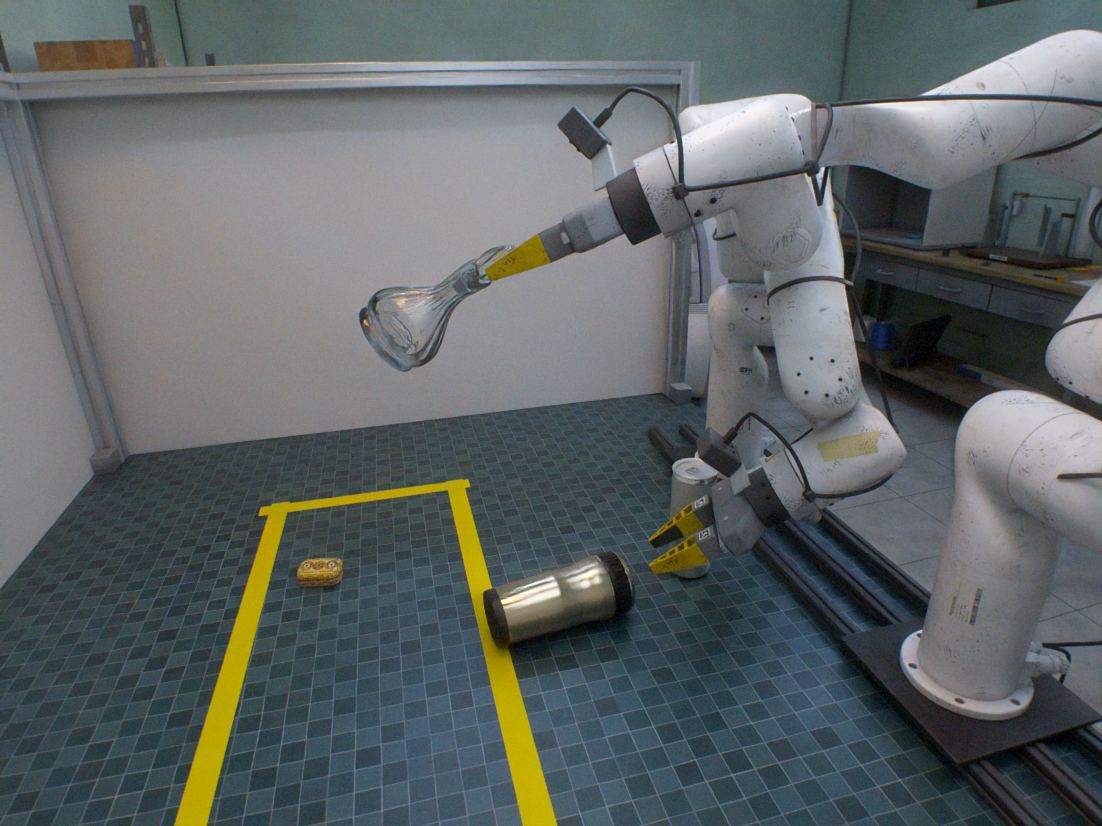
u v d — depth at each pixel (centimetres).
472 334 139.9
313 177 121.6
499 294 138.2
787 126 53.1
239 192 119.5
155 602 88.3
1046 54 52.2
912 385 407.6
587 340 146.7
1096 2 294.5
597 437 133.8
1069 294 272.4
